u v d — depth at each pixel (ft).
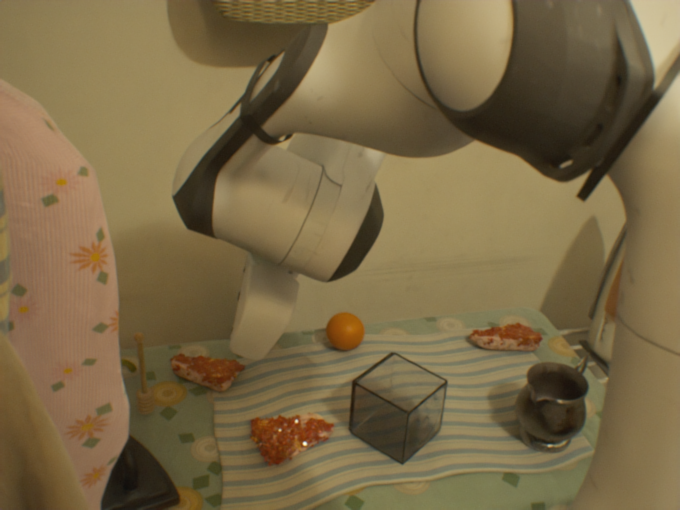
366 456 3.040
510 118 1.088
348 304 3.962
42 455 0.784
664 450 1.102
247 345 2.751
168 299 3.698
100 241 1.419
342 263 2.311
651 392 1.108
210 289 3.726
